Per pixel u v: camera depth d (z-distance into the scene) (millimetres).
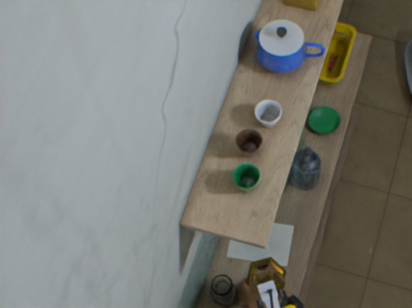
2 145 714
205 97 1491
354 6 3355
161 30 1094
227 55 1569
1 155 719
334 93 2235
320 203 2131
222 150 1624
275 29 1612
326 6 1740
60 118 836
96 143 975
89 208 1021
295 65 1642
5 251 792
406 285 2965
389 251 3005
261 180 1604
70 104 852
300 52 1626
